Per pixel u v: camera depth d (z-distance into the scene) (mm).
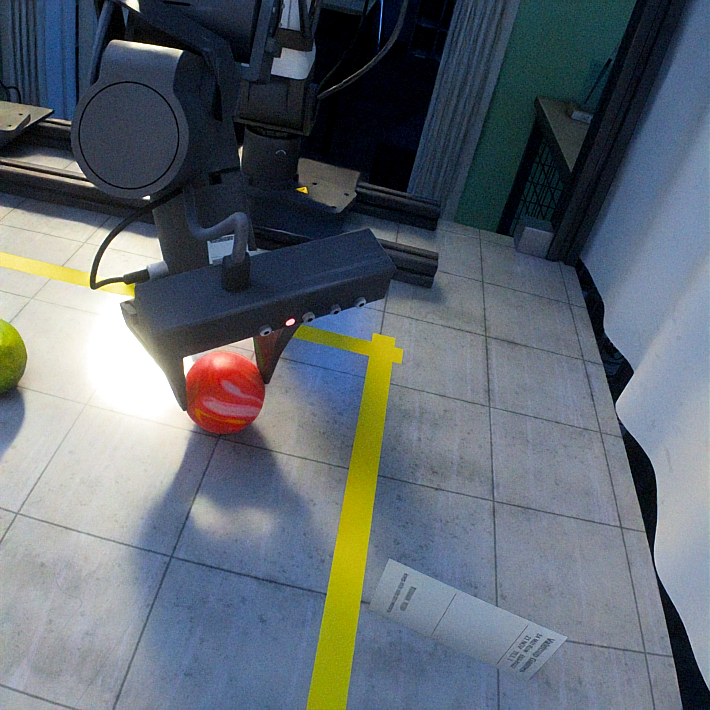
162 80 265
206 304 279
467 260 747
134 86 266
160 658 331
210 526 404
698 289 483
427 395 546
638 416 550
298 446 473
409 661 359
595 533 462
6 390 440
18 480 398
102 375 488
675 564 424
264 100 607
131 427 454
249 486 436
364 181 3024
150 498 411
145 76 265
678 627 1426
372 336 596
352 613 376
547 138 1224
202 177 327
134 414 464
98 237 636
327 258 310
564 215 752
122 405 468
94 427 446
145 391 484
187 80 284
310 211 678
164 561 378
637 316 635
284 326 311
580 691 361
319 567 397
